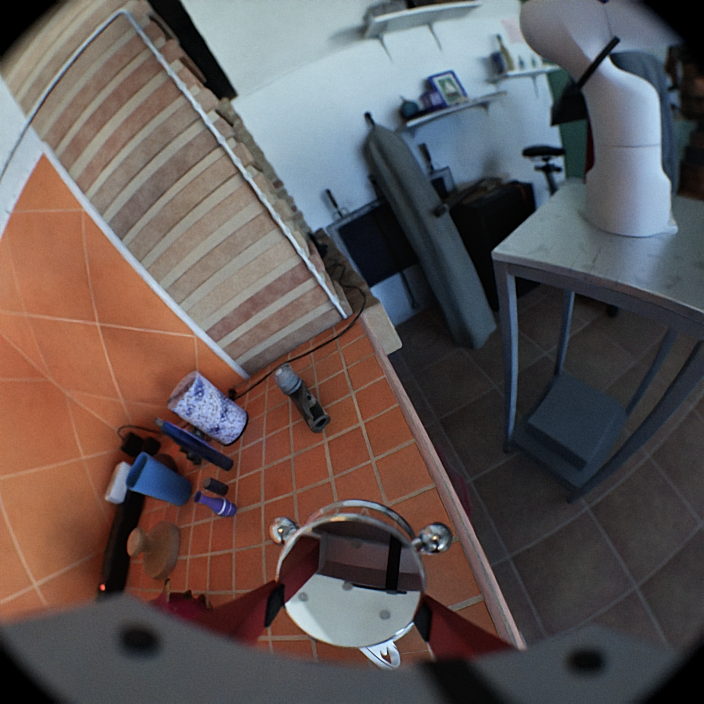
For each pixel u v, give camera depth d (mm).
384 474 236
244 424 395
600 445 623
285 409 379
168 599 147
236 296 407
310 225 1350
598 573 439
